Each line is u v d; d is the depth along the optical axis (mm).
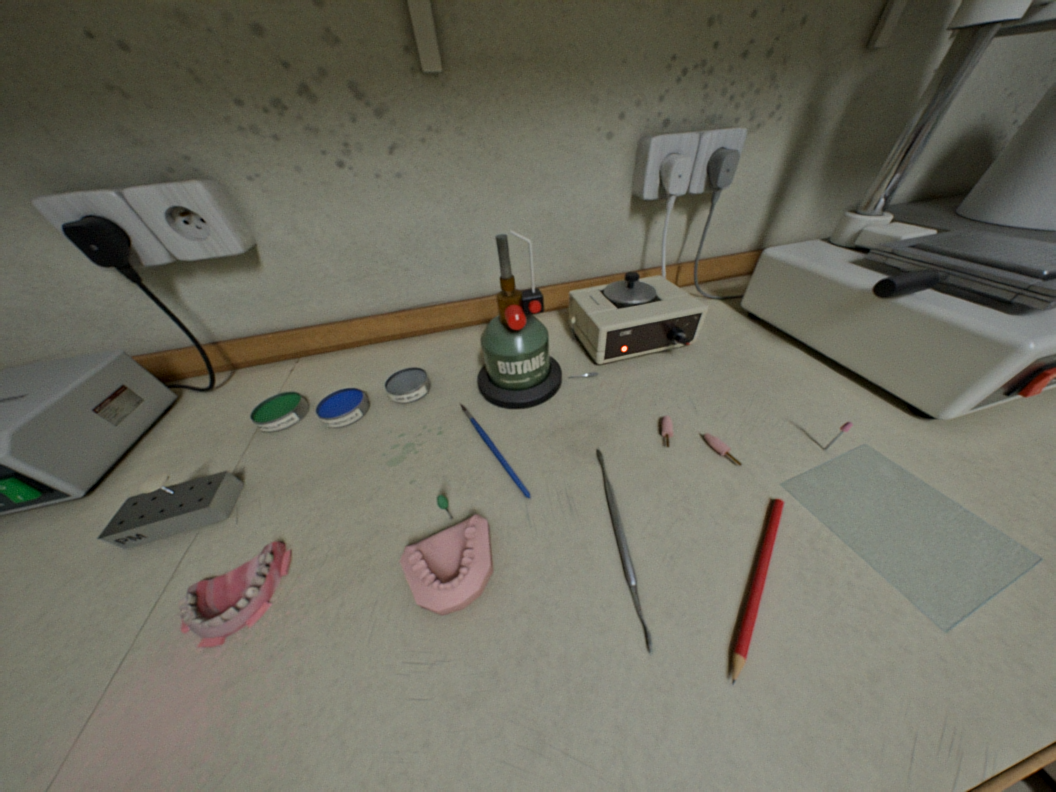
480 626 229
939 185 665
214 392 469
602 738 184
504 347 361
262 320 488
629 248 572
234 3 300
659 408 385
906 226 412
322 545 282
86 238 331
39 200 322
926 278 313
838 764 171
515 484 317
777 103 480
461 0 335
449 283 527
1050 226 487
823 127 522
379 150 395
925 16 457
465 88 379
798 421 356
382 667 215
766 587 236
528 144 432
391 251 473
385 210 438
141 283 376
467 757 182
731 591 236
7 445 288
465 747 185
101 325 438
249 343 491
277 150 372
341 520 299
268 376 492
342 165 395
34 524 317
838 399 378
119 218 346
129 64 306
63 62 296
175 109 332
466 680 207
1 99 300
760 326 512
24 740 199
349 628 233
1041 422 334
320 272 466
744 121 484
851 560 246
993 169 532
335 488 327
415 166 415
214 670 219
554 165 456
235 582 259
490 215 477
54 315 417
